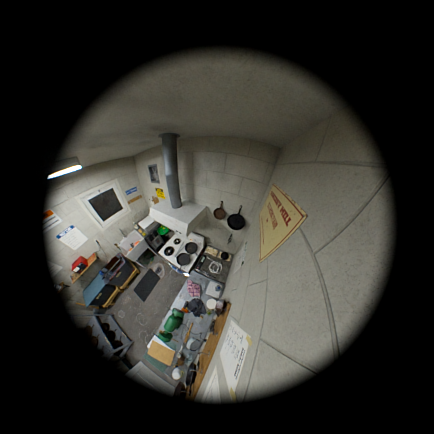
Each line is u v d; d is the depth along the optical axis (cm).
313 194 13.9
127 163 84.6
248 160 58.8
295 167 23.4
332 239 7.3
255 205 83.4
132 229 145.3
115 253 102.4
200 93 8.6
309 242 13.0
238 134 42.3
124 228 122.8
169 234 225.3
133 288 110.2
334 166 6.5
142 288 120.1
